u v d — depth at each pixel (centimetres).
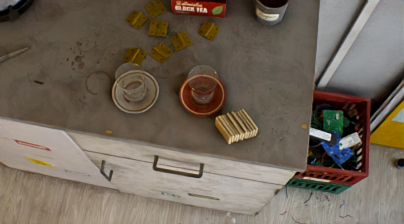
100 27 106.0
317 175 159.0
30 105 98.1
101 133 95.9
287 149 95.3
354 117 175.3
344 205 179.8
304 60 103.6
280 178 105.8
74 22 106.5
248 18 107.6
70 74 101.1
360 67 148.5
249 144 95.6
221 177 115.5
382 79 153.4
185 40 104.7
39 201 178.0
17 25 106.0
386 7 115.8
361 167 157.8
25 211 176.3
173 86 100.4
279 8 99.5
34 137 117.5
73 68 101.7
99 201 178.7
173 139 95.7
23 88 99.6
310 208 179.2
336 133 157.4
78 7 108.1
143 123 97.0
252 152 94.9
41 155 139.7
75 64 102.1
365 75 153.1
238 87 100.6
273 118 98.0
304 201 180.3
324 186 173.2
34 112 97.5
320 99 167.9
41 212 176.3
